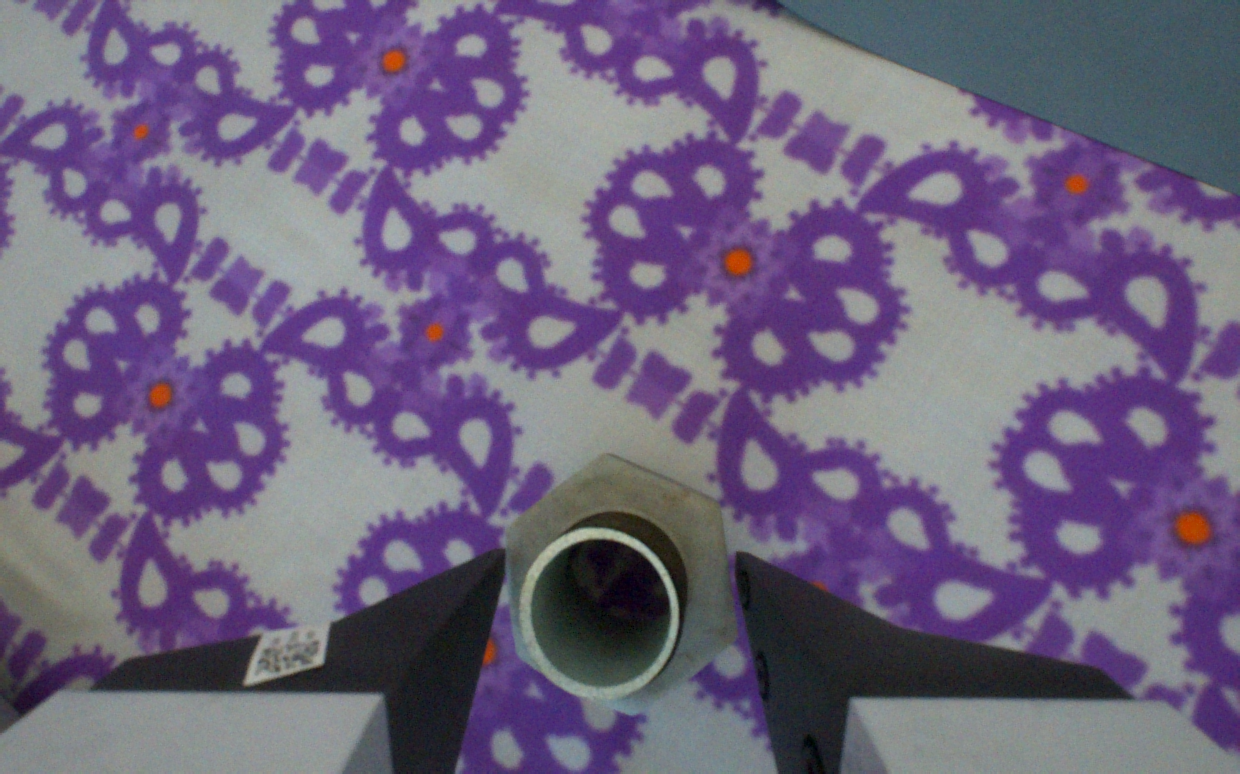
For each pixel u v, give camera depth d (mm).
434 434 174
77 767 52
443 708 82
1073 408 152
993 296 159
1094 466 150
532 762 158
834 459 158
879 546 154
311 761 53
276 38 199
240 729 57
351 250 185
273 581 174
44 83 209
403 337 179
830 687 68
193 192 195
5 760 53
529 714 160
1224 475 146
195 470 182
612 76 181
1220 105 157
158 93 202
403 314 180
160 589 178
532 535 126
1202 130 157
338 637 77
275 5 201
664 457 164
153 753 54
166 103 201
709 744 153
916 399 158
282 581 174
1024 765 54
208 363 186
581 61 183
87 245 198
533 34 187
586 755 157
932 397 157
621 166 177
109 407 189
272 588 174
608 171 177
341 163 189
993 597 149
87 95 206
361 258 184
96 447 187
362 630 79
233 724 57
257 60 199
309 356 182
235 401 183
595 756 156
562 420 169
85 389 191
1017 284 158
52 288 197
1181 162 156
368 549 172
